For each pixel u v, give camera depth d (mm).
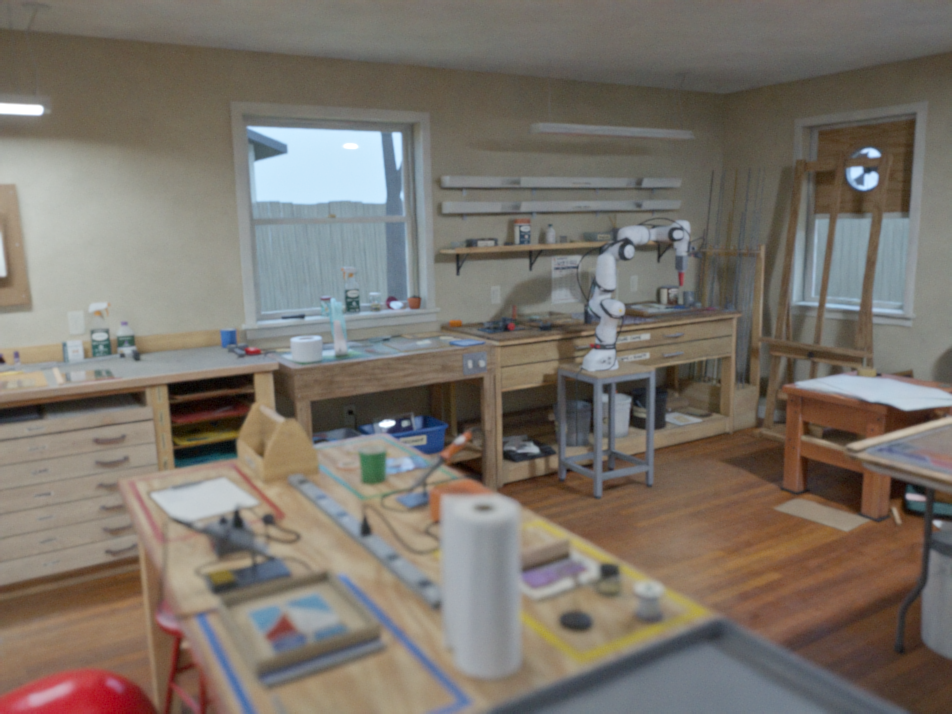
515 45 4108
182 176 4002
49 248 3736
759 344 5599
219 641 1446
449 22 3597
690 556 3557
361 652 1376
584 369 4338
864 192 5199
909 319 4874
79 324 3841
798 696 1195
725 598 3162
